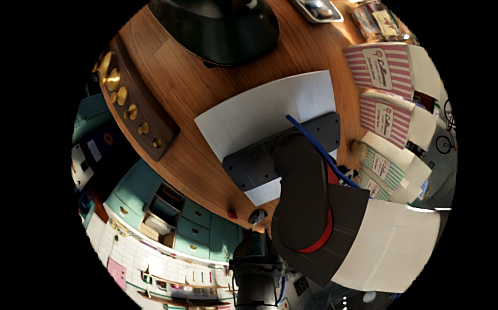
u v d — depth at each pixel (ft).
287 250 0.188
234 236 4.975
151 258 1.402
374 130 0.524
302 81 0.384
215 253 3.244
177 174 0.534
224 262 3.138
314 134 0.496
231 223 5.515
